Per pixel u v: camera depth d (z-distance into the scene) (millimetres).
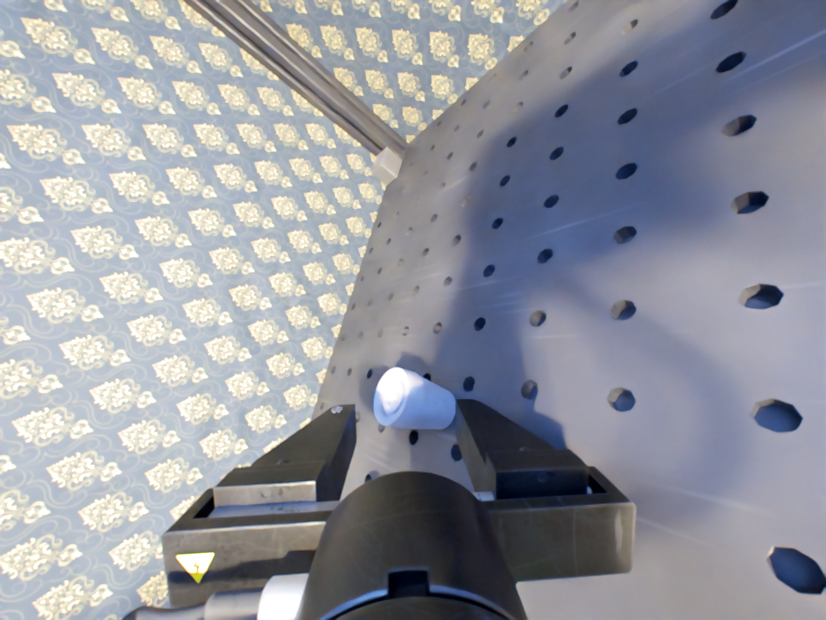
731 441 121
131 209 330
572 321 189
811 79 144
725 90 171
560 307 199
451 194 362
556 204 234
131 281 324
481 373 228
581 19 296
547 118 280
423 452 243
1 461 261
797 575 106
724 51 179
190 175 367
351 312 460
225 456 363
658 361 148
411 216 424
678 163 176
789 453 109
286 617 77
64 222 297
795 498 105
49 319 286
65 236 297
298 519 94
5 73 283
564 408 174
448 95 452
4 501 260
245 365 385
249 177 409
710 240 150
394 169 524
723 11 195
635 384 152
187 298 354
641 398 148
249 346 390
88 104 316
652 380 147
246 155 409
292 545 93
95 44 324
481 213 303
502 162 308
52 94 300
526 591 155
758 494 111
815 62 145
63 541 278
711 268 146
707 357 135
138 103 342
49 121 297
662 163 183
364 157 531
